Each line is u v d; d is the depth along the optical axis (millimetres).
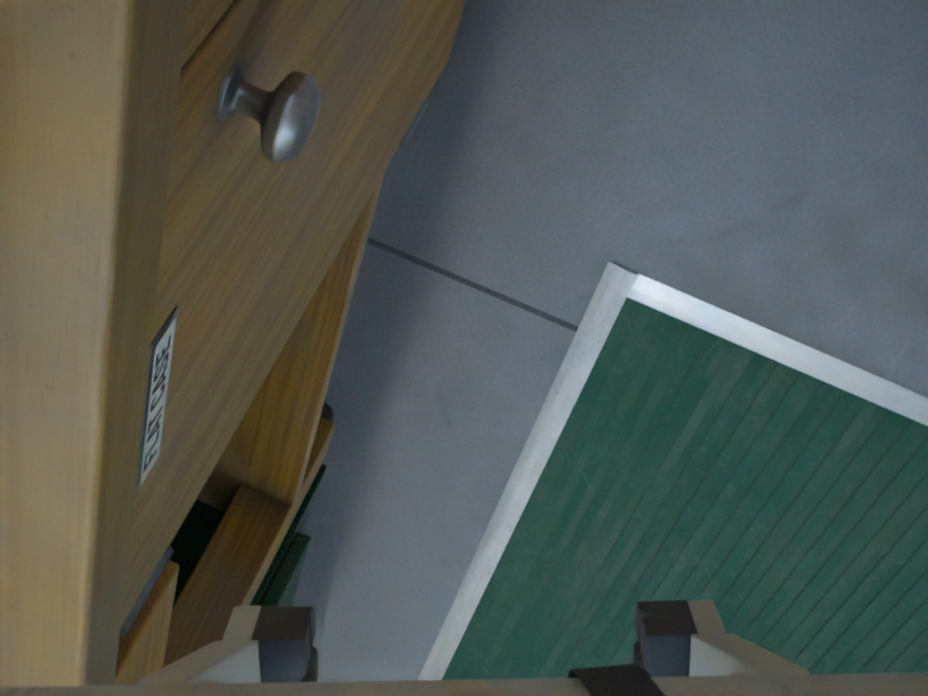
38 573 548
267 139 538
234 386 811
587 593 1772
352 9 708
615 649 1846
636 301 1402
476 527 1742
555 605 1811
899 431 1433
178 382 669
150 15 355
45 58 359
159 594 861
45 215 401
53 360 448
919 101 1165
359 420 1654
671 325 1410
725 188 1279
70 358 445
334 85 741
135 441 522
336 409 1651
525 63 1240
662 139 1259
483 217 1380
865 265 1299
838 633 1697
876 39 1135
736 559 1646
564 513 1670
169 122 406
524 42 1225
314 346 1341
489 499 1695
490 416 1587
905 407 1406
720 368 1435
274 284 804
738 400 1460
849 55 1152
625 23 1186
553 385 1522
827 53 1156
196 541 1621
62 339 439
